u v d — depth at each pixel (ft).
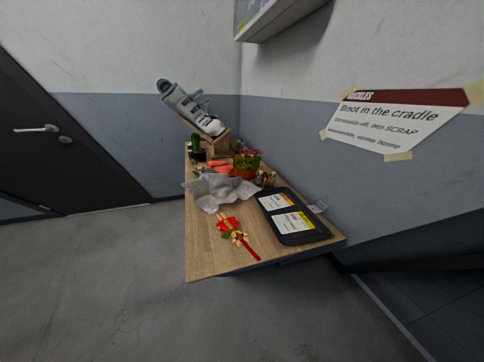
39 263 3.200
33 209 3.823
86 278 2.963
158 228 4.056
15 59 1.752
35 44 1.698
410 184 0.735
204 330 2.348
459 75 0.531
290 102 1.442
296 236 1.130
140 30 1.801
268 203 1.453
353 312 2.570
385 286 2.924
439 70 0.569
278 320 2.465
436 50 0.564
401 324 2.441
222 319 2.465
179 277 3.006
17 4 1.470
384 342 2.267
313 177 1.397
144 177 3.886
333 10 0.872
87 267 3.145
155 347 2.186
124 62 1.999
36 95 2.032
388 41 0.683
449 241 1.507
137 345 2.200
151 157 3.408
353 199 1.055
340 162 1.081
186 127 3.002
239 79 2.511
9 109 2.115
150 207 4.771
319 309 2.599
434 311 2.599
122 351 2.147
